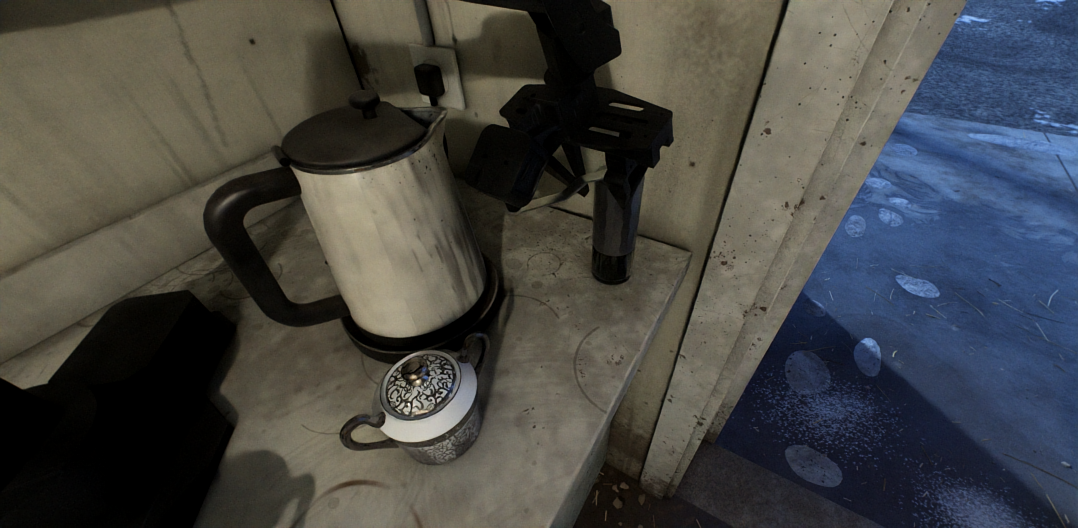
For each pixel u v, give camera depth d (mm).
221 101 542
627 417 962
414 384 309
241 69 549
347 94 688
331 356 432
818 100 364
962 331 1508
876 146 551
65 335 466
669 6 393
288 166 316
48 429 294
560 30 248
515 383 401
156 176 510
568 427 367
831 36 333
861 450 1210
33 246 442
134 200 500
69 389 318
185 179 537
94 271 477
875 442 1225
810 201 438
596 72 473
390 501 327
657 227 567
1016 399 1309
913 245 1863
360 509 323
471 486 333
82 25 420
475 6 500
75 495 280
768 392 1356
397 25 581
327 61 642
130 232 493
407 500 327
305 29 600
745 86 403
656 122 294
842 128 382
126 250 496
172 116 504
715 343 627
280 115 609
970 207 2057
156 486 332
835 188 610
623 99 319
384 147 303
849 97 364
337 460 352
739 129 431
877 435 1240
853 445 1221
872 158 562
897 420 1272
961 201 2096
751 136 413
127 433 318
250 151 591
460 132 652
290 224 609
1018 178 2233
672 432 864
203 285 519
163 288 517
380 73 662
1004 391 1331
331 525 316
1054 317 1541
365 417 292
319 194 310
